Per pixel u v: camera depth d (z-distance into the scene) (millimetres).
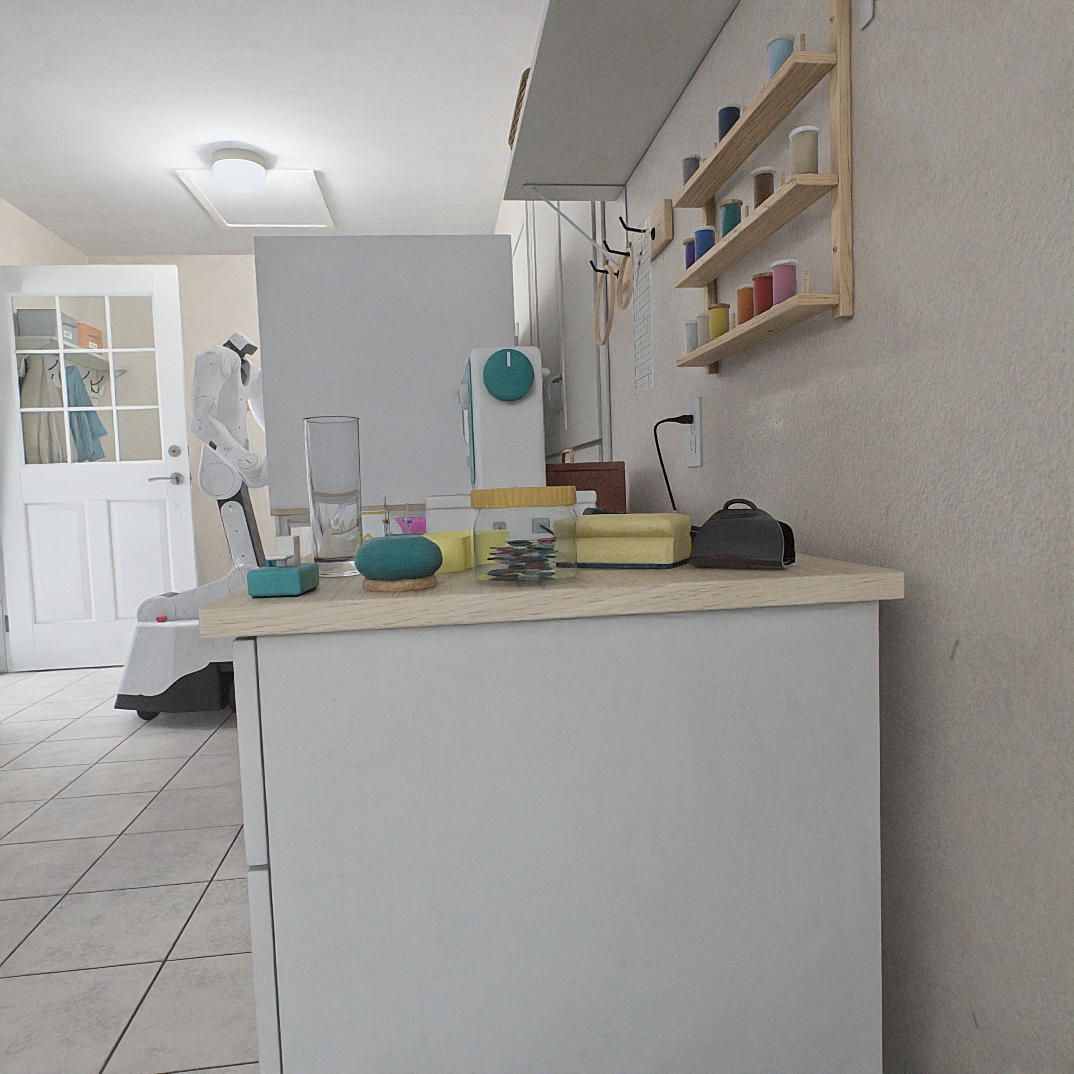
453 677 671
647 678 692
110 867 1836
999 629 634
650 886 704
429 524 1138
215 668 2949
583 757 689
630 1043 711
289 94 3186
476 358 1132
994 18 609
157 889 1724
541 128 1438
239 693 653
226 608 631
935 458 705
